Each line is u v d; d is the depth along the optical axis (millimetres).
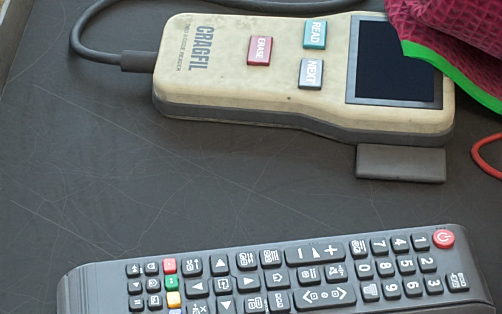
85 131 664
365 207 626
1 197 631
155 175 642
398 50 671
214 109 659
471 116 672
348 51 672
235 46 675
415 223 619
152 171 644
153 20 729
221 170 644
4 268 599
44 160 649
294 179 640
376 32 682
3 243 610
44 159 650
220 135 662
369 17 691
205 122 669
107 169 645
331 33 683
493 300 585
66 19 729
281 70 662
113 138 660
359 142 651
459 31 649
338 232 614
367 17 691
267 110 656
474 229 616
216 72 660
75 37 706
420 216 622
